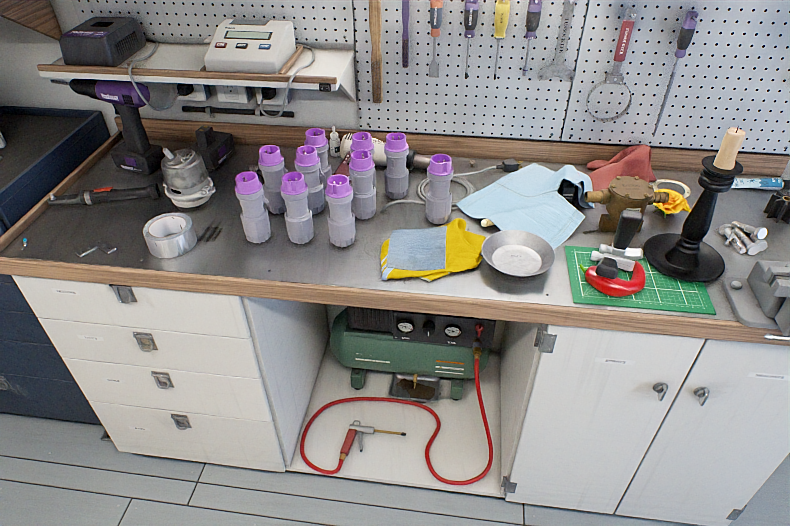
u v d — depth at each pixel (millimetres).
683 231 1140
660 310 1081
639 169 1372
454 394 1857
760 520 1660
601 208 1346
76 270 1206
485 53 1347
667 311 1079
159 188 1432
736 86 1315
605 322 1091
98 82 1363
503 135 1479
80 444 1877
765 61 1271
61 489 1755
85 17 1425
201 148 1479
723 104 1347
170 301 1250
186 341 1337
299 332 1685
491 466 1698
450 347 1749
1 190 1294
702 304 1088
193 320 1283
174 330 1316
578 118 1420
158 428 1625
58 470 1805
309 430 1799
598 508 1577
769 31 1230
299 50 1364
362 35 1359
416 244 1225
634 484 1472
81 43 1282
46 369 1678
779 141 1386
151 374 1439
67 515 1691
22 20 1342
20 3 1332
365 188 1259
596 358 1180
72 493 1745
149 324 1315
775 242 1240
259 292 1171
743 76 1298
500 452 1733
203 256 1220
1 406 1866
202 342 1331
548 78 1335
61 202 1349
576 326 1109
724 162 1021
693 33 1221
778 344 1066
